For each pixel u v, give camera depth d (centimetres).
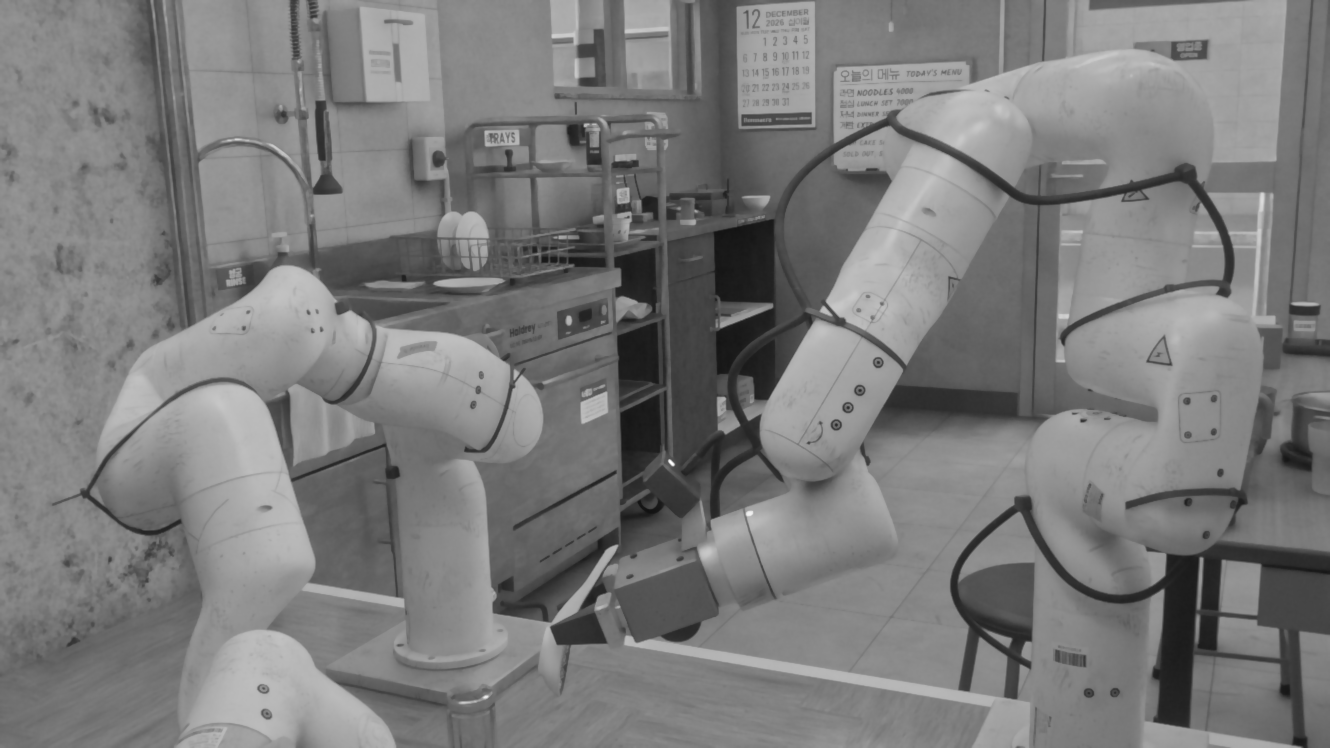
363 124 363.4
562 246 374.8
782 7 572.5
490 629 137.9
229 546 91.9
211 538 92.3
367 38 344.2
